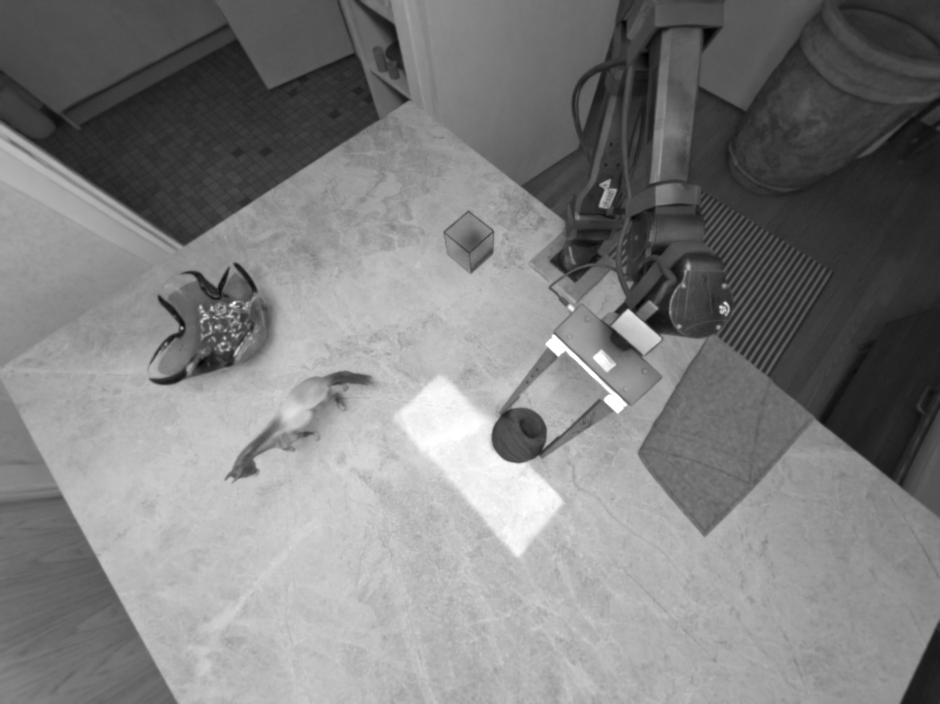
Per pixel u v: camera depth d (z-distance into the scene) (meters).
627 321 0.271
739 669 0.480
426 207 0.734
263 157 1.705
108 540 0.524
